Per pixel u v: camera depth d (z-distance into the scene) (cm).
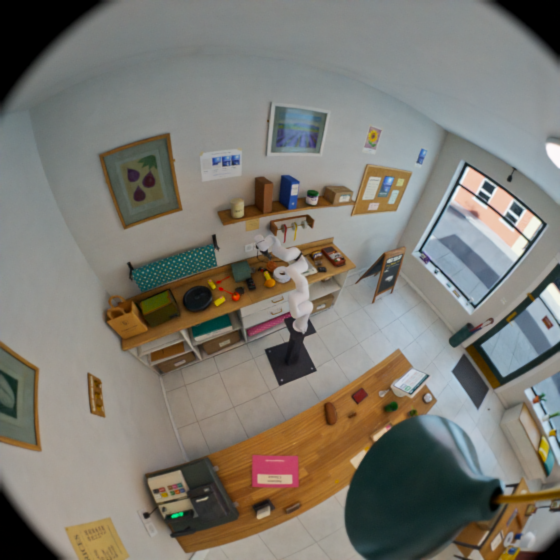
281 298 198.7
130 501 46.4
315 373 231.3
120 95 46.9
